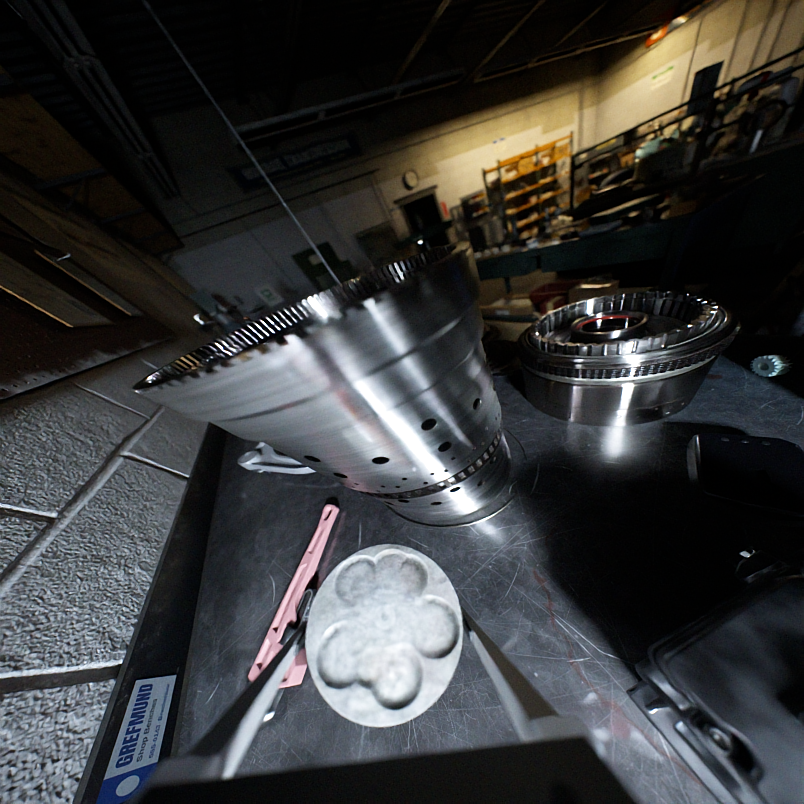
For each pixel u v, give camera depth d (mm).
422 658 135
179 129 3358
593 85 5725
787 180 1753
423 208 5703
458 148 5059
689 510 263
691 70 4886
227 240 4122
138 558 373
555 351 341
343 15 2988
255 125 2822
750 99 937
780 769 98
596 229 1481
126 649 289
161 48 2504
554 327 436
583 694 194
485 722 199
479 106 4867
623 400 327
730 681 116
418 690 126
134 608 324
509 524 314
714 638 127
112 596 317
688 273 2250
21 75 2255
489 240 5971
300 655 266
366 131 4265
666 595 220
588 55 5351
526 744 68
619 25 4633
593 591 239
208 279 4251
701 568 226
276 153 3893
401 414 154
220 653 309
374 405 135
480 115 4952
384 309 103
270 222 4265
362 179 4568
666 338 271
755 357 387
